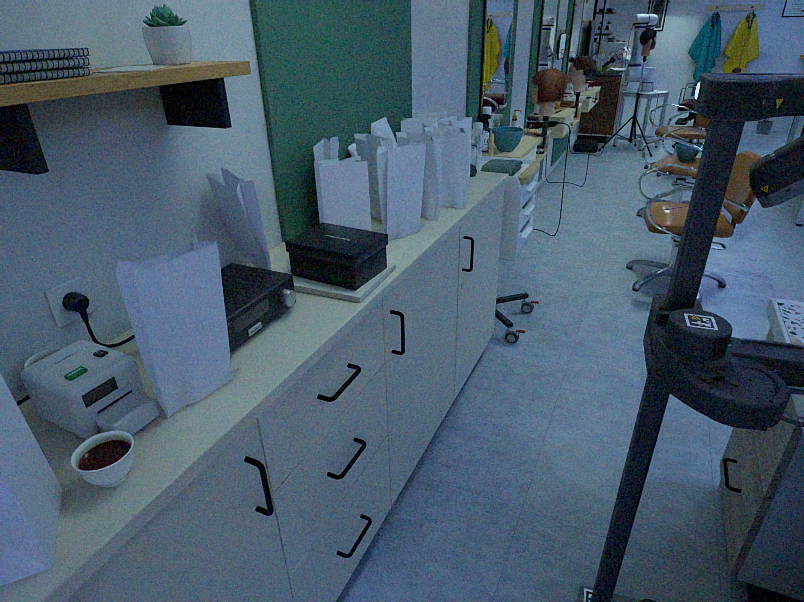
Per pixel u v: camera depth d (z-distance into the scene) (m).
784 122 7.560
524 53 3.823
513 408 2.245
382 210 1.524
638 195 4.945
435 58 2.381
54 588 0.609
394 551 1.645
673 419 2.157
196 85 1.054
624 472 1.028
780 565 1.370
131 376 0.859
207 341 0.881
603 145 6.638
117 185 1.056
